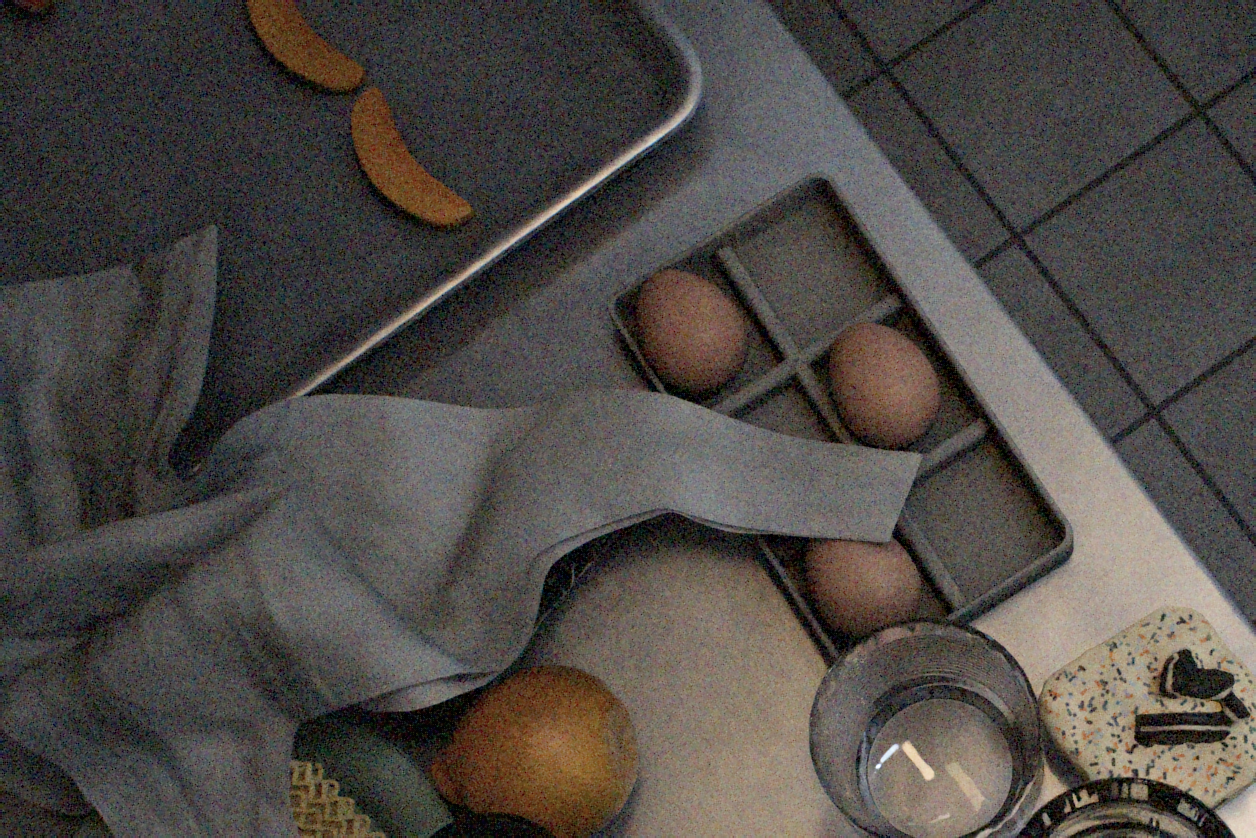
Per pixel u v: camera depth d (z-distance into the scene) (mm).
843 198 902
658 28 916
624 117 934
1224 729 829
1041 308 1869
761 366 910
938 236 923
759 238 921
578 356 916
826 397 892
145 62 946
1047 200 1890
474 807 828
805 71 941
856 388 865
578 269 925
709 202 929
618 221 929
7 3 954
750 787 876
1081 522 895
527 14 946
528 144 933
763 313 900
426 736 884
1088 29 1922
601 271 924
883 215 926
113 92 944
